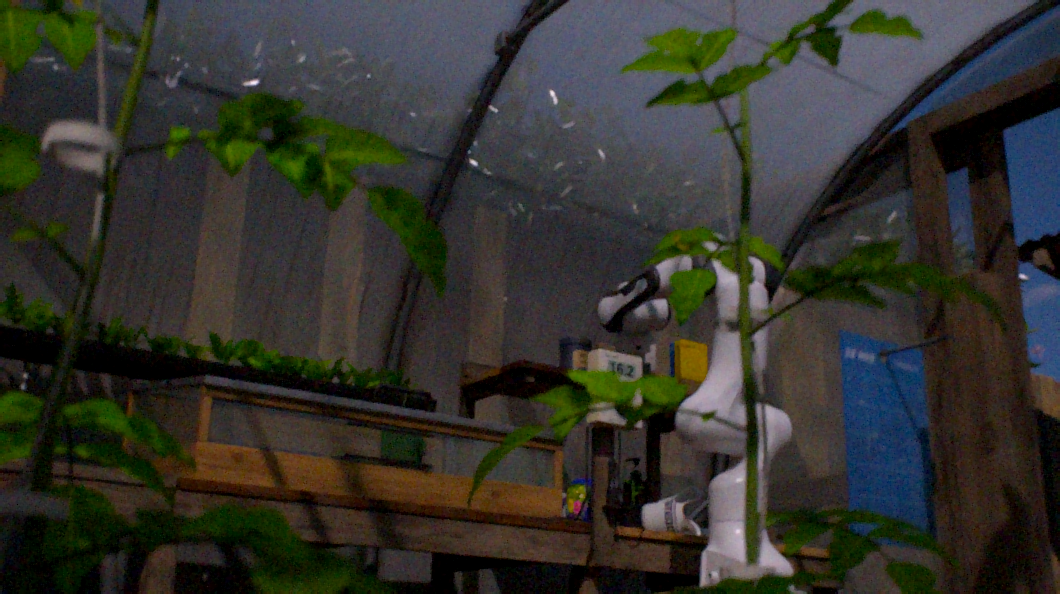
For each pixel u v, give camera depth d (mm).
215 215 2699
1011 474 771
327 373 2778
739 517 2134
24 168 388
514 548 2157
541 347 3256
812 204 3501
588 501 2483
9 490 1674
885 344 886
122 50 2462
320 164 510
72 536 545
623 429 2329
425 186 2933
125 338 2517
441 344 3091
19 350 2377
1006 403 787
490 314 3486
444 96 2822
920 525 858
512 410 3448
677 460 3566
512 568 3145
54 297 2549
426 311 3354
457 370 3368
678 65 580
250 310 2793
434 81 2786
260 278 2792
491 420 3395
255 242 2765
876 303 580
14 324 2417
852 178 3515
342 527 1965
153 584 1779
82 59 532
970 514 771
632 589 3369
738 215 3410
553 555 2205
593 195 3160
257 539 355
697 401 2183
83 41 524
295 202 2787
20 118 2435
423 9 2649
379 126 2797
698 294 724
